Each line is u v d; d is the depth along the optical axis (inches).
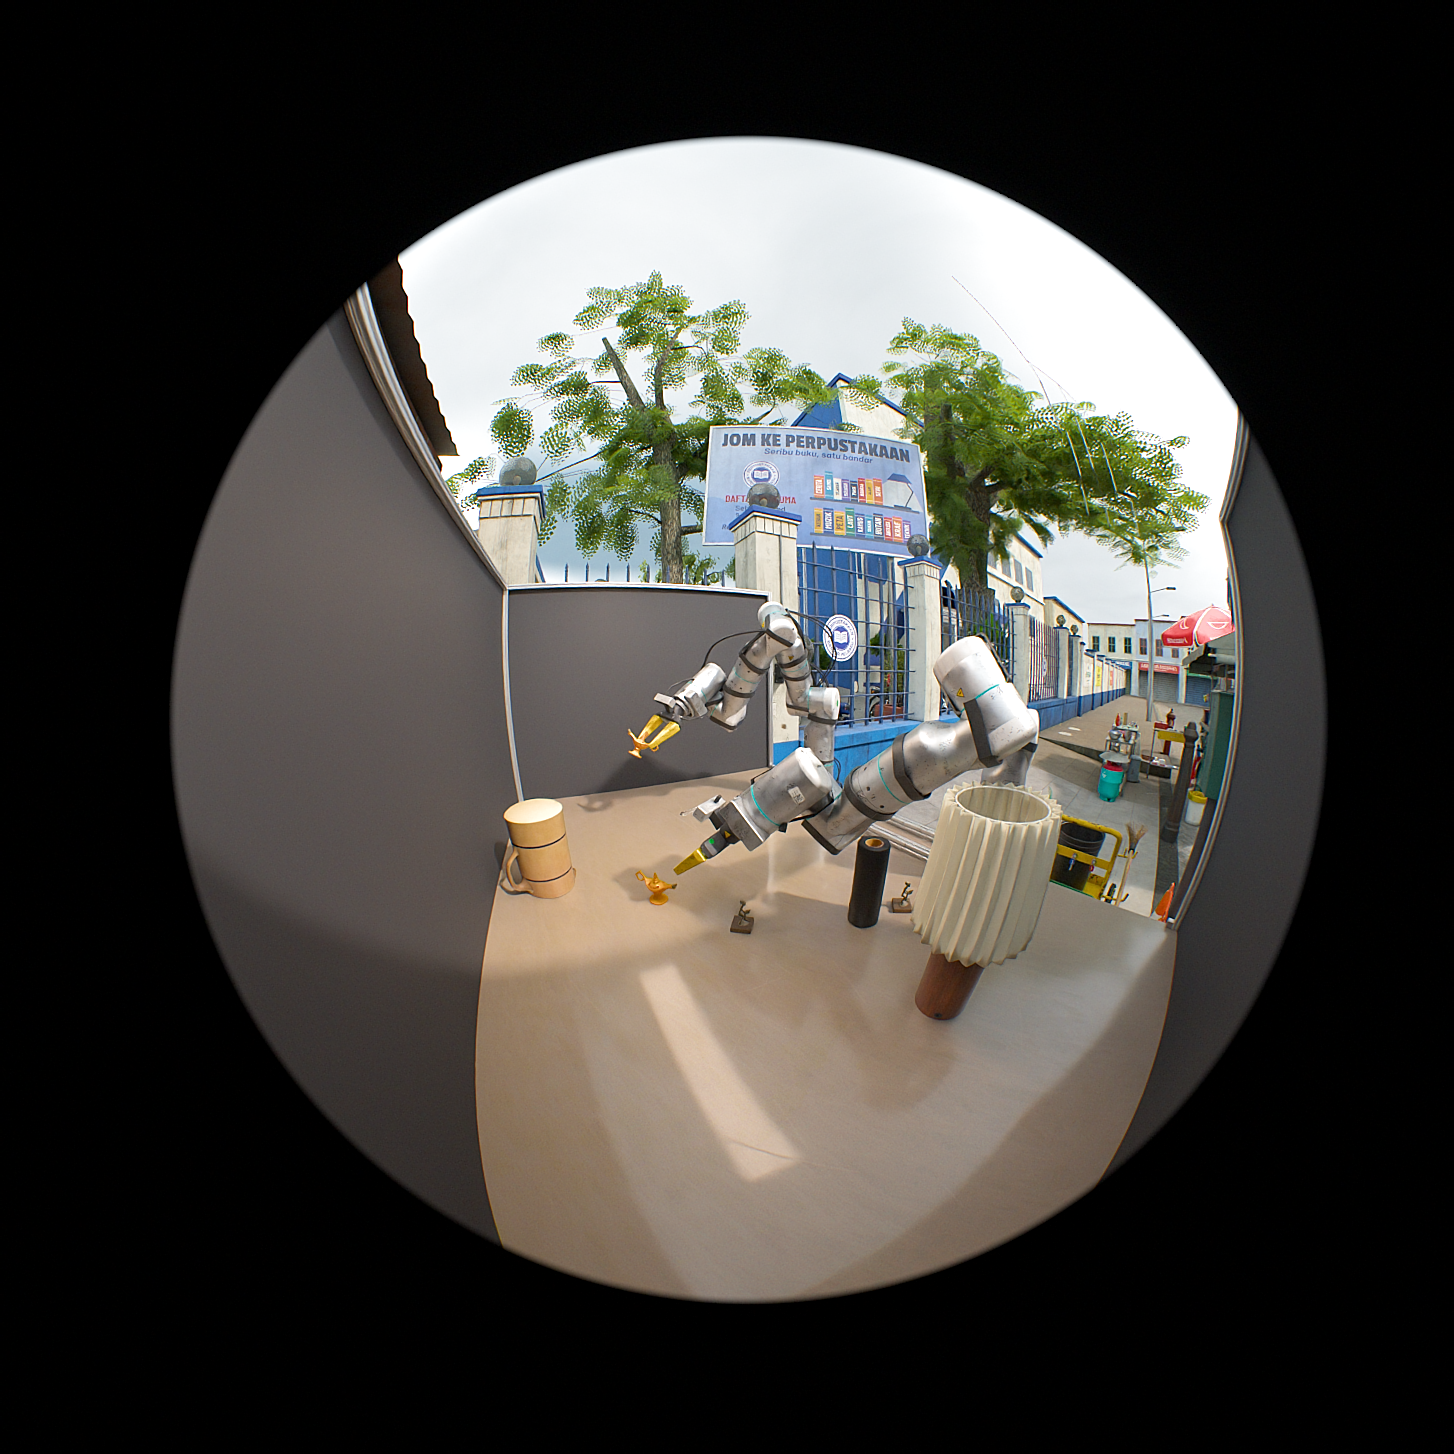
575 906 28.50
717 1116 10.54
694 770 68.30
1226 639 40.30
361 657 10.03
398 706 14.22
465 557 25.77
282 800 4.11
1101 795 112.62
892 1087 11.36
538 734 53.44
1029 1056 10.02
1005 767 27.76
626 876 34.62
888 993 18.71
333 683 7.77
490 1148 4.89
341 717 8.38
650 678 61.90
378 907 8.54
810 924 27.35
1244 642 7.33
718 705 50.92
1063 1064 8.14
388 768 12.47
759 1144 8.80
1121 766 109.69
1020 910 11.83
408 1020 6.80
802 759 23.56
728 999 19.41
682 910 29.51
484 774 33.07
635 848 40.92
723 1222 4.07
